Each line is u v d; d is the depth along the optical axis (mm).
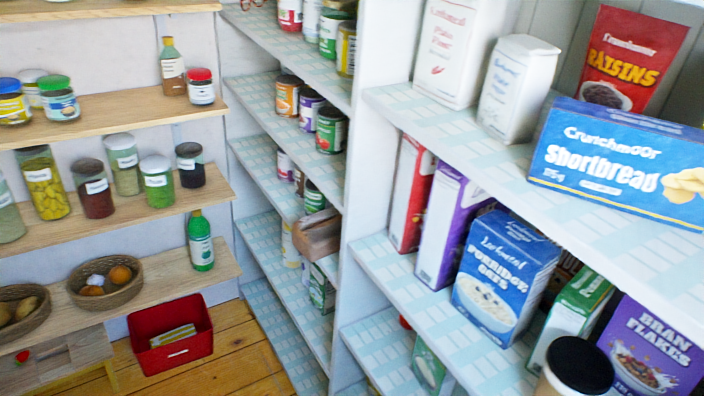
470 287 880
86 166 1369
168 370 1905
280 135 1302
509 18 971
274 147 1727
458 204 838
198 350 1917
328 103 1503
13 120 1202
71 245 1690
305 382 1799
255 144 1734
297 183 1452
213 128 1740
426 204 991
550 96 910
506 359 847
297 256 1726
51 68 1371
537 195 615
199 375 1898
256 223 1959
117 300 1601
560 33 904
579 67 888
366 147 952
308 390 1772
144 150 1647
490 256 815
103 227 1412
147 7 1163
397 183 1001
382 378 1135
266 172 1585
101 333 1759
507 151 709
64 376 1620
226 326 2106
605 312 961
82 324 1553
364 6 785
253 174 1571
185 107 1398
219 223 1985
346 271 1134
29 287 1594
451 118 790
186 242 1947
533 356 809
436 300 951
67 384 1821
